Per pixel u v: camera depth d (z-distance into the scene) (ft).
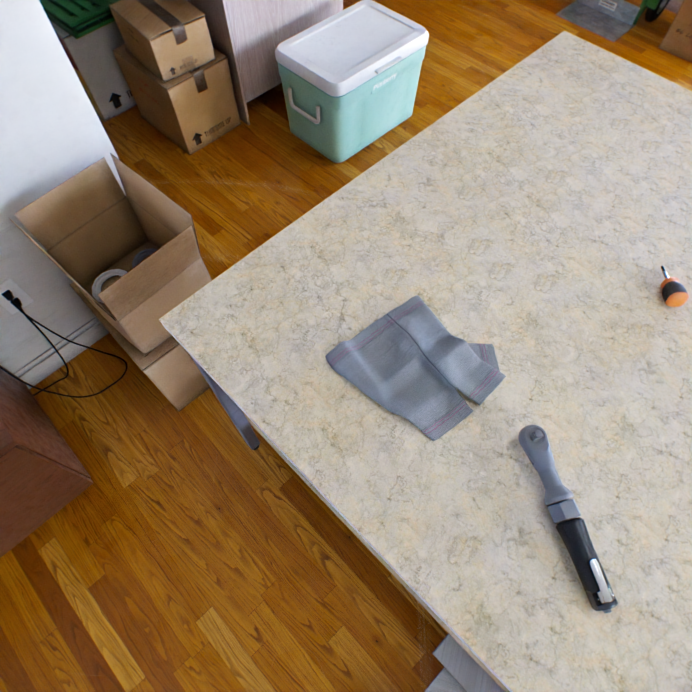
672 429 2.342
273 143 7.011
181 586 4.279
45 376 5.251
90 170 3.888
